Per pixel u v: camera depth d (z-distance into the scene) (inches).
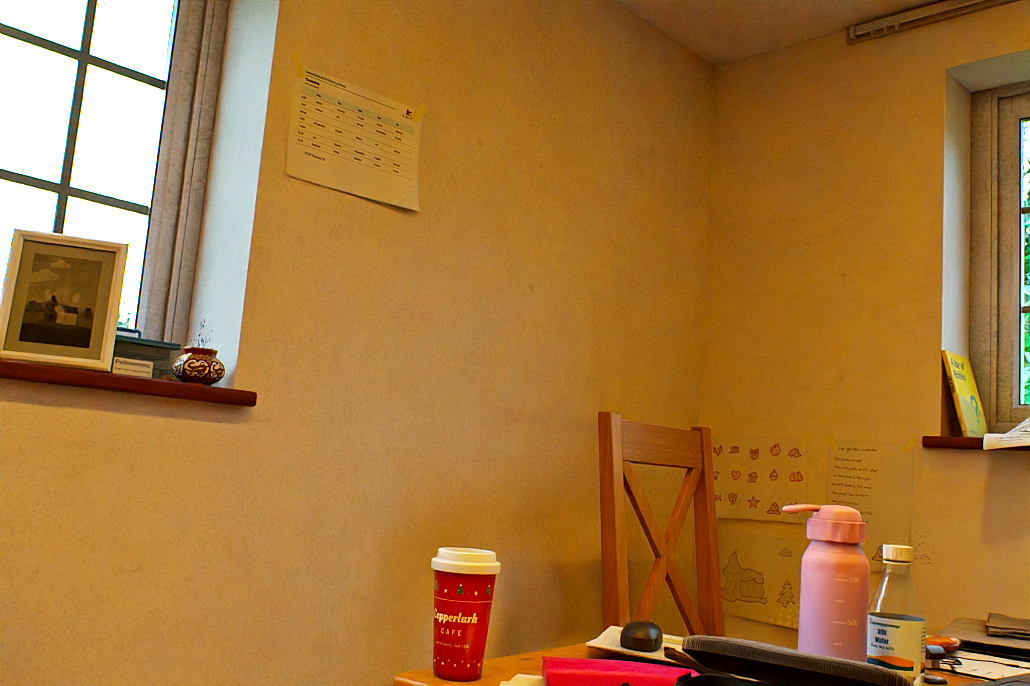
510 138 81.88
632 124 94.44
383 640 70.12
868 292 89.49
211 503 60.82
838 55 95.37
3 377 51.36
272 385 64.34
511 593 79.81
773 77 100.42
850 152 92.90
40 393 53.60
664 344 96.83
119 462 56.68
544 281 84.26
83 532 54.99
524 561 81.08
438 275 75.40
